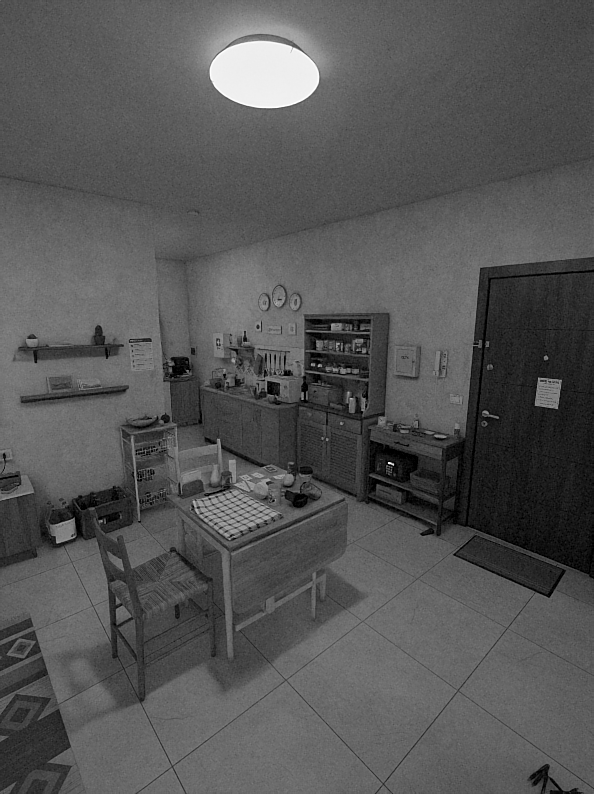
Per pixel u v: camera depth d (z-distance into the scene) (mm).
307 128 2077
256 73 1472
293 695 1863
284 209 3608
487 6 1252
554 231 2630
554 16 1289
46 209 2949
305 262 4494
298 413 4472
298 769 1549
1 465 3005
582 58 1497
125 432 3597
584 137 2152
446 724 1724
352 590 2599
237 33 1380
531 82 1657
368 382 3987
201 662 2044
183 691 1881
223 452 5326
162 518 3545
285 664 2034
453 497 3458
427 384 3511
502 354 2990
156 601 1855
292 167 2612
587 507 2690
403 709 1793
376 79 1648
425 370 3508
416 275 3454
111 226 3262
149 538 3217
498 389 3046
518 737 1665
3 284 2847
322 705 1814
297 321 4730
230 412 5057
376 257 3749
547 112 1897
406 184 2934
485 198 2935
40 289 3002
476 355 3129
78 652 2100
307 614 2385
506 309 2926
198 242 5136
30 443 3111
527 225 2747
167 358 6756
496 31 1363
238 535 1872
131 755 1596
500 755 1595
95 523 1833
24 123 2005
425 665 2026
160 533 3294
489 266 2978
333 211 3673
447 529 3359
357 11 1279
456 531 3327
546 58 1501
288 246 4679
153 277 3554
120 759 1581
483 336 3074
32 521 2845
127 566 1678
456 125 2036
